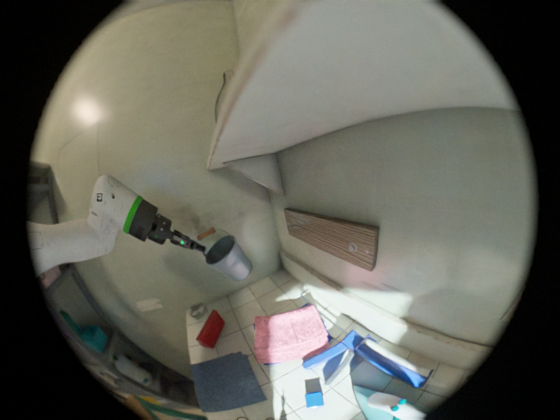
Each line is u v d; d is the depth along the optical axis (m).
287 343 0.283
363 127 0.205
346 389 0.119
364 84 0.075
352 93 0.093
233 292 0.565
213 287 0.516
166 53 0.265
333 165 0.292
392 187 0.196
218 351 0.274
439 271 0.131
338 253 0.323
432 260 0.145
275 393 0.142
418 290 0.167
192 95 0.394
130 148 0.305
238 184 0.543
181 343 0.411
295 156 0.391
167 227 0.289
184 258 0.452
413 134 0.137
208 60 0.382
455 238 0.107
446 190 0.115
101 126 0.199
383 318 0.226
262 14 0.222
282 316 0.375
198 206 0.472
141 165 0.341
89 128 0.157
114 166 0.275
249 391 0.144
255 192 0.582
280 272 0.664
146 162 0.351
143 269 0.357
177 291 0.432
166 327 0.382
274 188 0.474
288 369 0.216
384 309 0.243
